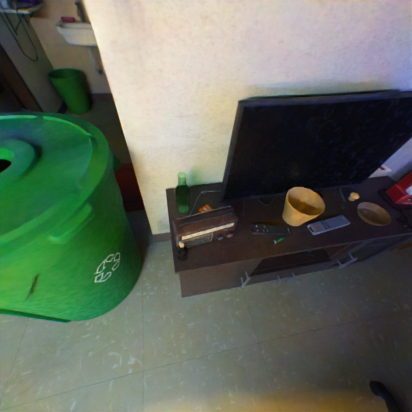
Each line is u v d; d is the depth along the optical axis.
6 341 0.996
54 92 2.268
